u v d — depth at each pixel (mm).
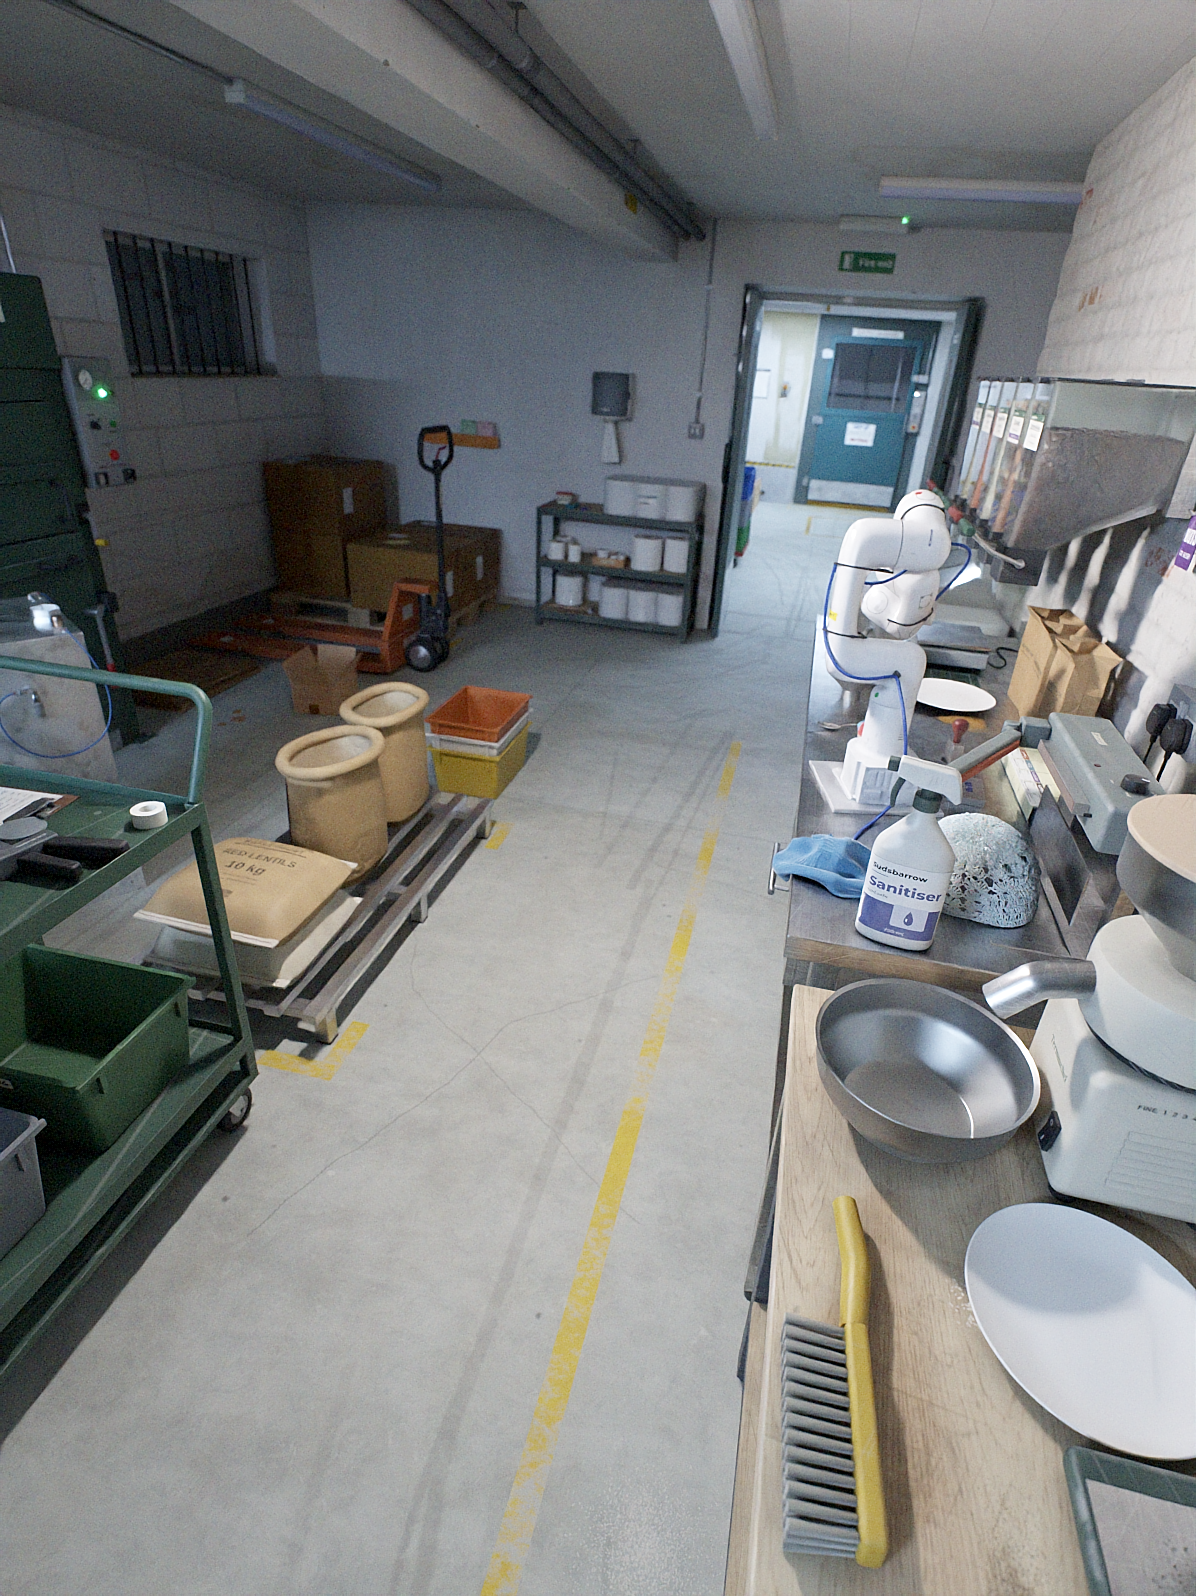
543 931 2570
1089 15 1798
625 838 3102
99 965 1680
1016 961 1146
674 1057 2139
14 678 2185
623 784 3494
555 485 5433
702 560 5440
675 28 2029
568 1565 1228
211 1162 1783
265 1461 1317
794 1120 928
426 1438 1359
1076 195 3245
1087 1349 718
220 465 4672
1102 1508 593
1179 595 1600
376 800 2481
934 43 2007
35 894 1268
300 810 2339
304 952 2090
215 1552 1215
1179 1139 779
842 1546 579
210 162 4069
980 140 2774
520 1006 2269
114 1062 1480
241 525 4917
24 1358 1425
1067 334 2702
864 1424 633
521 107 2368
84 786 1563
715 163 3353
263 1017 2171
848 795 1535
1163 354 1864
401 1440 1354
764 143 3004
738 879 2903
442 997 2281
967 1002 982
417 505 5698
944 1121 937
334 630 4812
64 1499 1258
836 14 1885
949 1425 667
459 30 1837
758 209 4253
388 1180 1772
